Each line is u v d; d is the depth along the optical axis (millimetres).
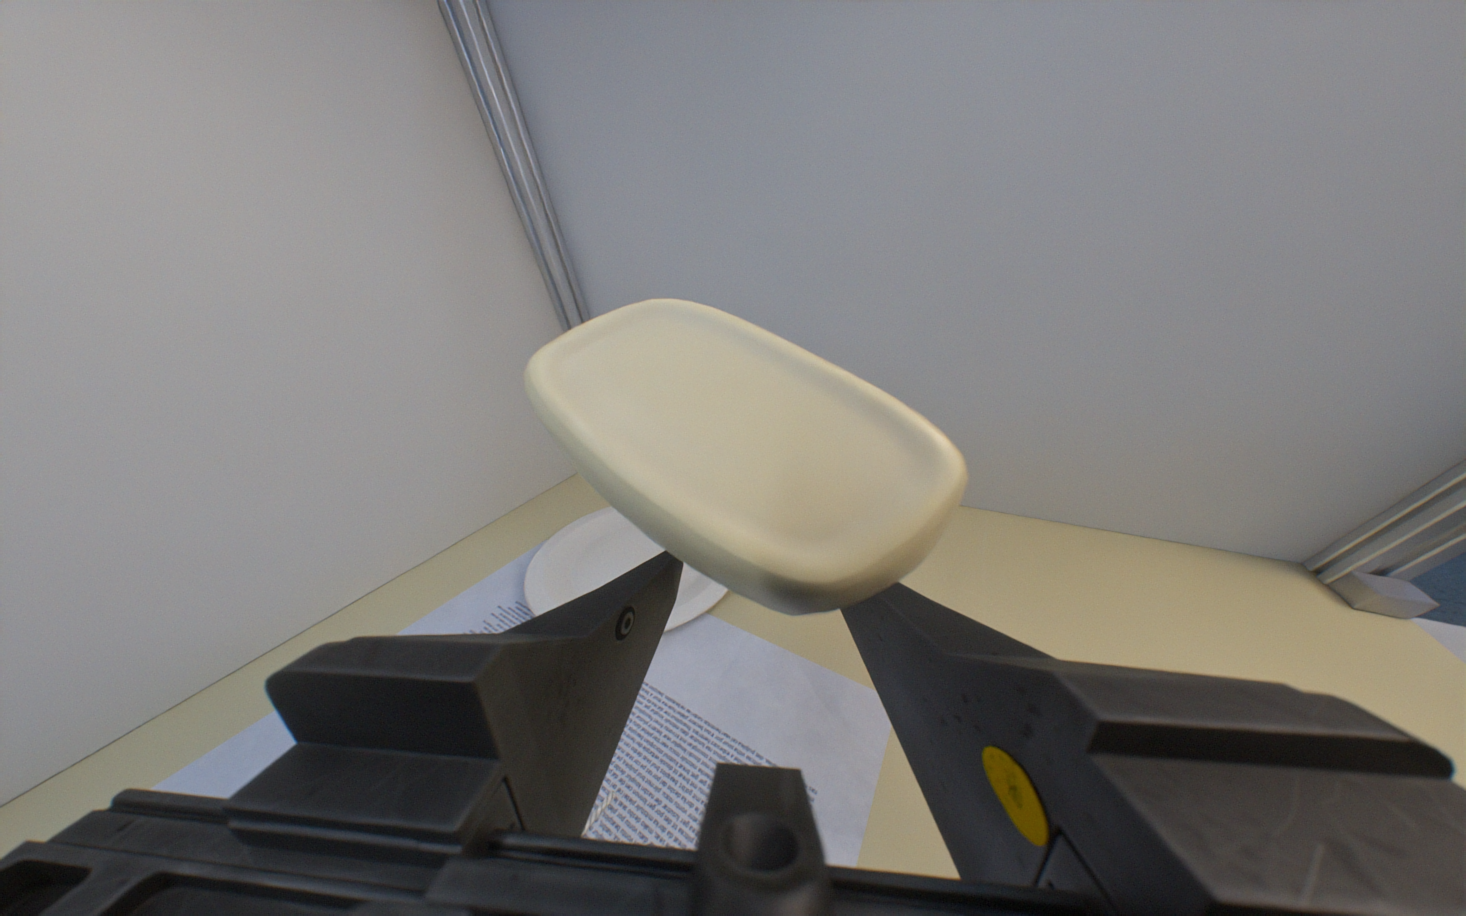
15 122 203
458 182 382
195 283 263
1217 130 221
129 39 224
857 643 93
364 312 344
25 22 199
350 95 305
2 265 209
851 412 50
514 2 333
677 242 406
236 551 311
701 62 303
